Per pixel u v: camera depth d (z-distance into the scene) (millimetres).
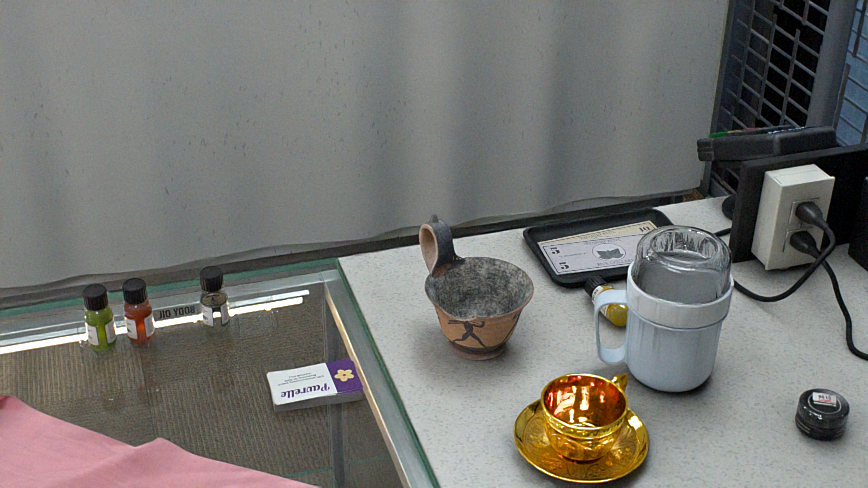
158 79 1580
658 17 1760
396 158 1759
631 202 1957
